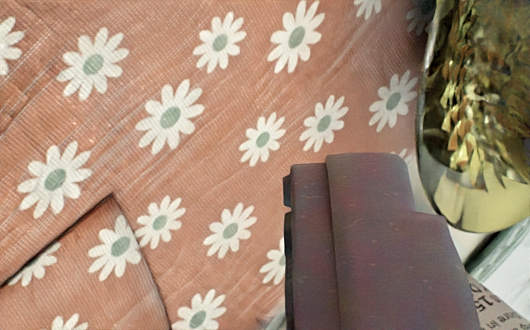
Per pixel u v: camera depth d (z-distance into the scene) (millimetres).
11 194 295
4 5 262
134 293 346
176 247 351
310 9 332
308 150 368
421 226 96
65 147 298
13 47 270
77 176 307
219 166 343
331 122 368
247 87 333
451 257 92
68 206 311
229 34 316
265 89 338
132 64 298
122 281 340
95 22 282
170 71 309
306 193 102
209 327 384
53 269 317
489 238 488
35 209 303
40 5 269
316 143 369
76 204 312
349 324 84
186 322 374
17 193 296
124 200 324
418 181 426
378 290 87
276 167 362
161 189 332
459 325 84
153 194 331
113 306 343
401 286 88
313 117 361
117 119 305
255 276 387
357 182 102
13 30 268
